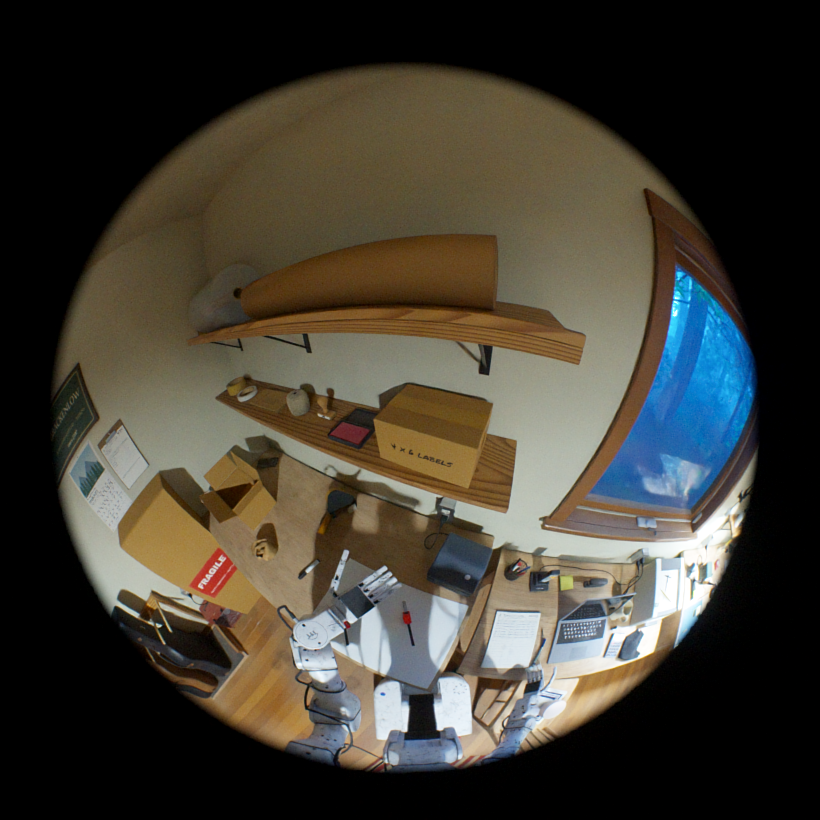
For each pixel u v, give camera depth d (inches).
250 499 33.77
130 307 12.87
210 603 29.75
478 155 7.35
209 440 38.92
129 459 18.14
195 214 15.61
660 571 12.68
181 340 27.50
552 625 19.95
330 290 12.74
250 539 33.18
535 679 11.23
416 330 9.29
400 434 17.46
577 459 19.01
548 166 5.61
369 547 33.85
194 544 27.93
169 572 19.14
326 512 39.62
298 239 17.61
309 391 32.31
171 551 21.55
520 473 23.74
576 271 10.39
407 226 13.76
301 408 26.62
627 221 4.98
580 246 9.00
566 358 6.97
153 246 11.19
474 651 19.95
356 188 12.35
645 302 8.04
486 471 18.65
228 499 38.84
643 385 11.08
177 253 17.89
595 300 10.80
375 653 18.74
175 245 16.30
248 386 36.84
